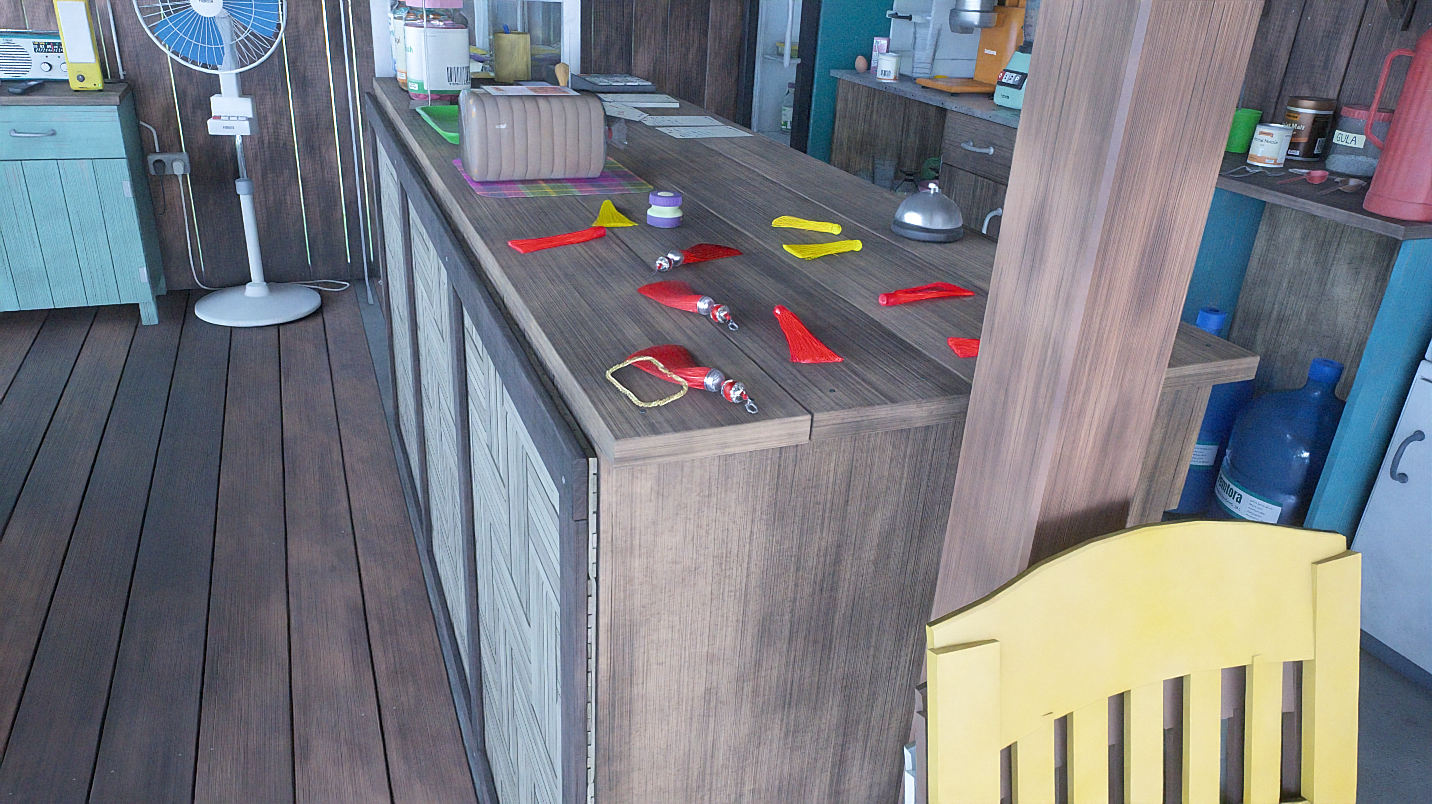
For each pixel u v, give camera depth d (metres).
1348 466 1.941
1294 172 2.134
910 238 1.176
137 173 3.158
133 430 2.570
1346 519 2.014
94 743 1.604
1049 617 0.617
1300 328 2.457
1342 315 2.353
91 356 2.975
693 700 0.833
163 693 1.715
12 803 1.489
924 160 3.735
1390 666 1.973
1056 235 0.619
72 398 2.716
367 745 1.633
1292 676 0.714
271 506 2.276
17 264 2.996
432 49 1.820
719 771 0.880
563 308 0.896
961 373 0.809
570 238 1.081
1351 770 0.725
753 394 0.748
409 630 1.905
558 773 0.952
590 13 3.687
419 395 1.815
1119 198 0.584
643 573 0.759
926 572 0.878
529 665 1.039
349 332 3.264
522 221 1.156
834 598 0.848
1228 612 0.678
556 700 0.925
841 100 3.506
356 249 3.711
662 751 0.844
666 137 1.701
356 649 1.846
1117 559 0.640
